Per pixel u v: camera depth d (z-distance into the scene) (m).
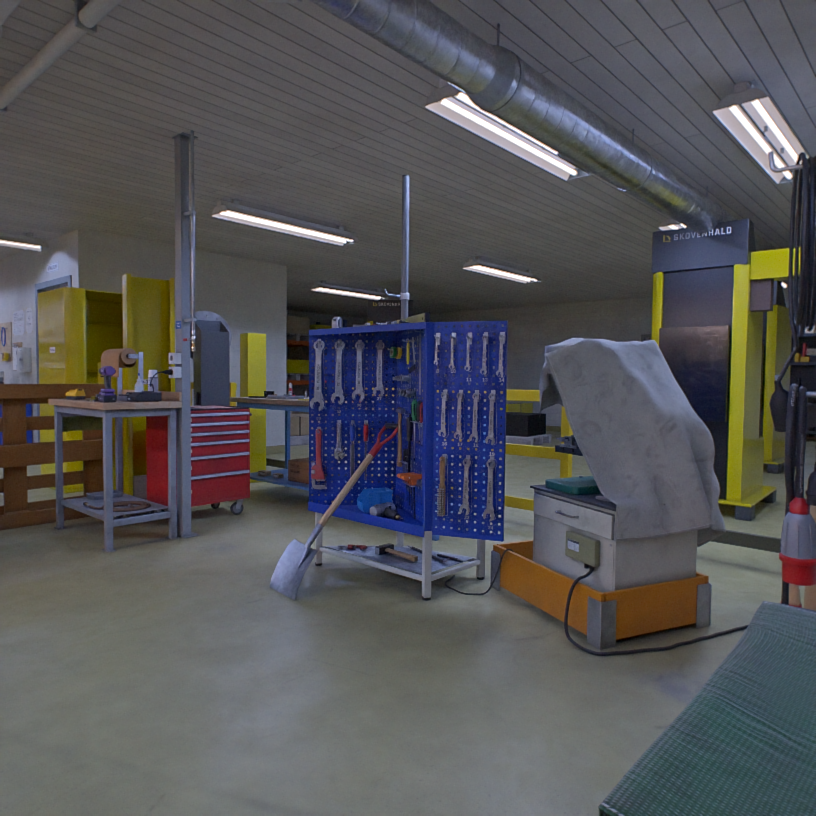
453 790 1.600
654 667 2.298
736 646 0.455
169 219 6.143
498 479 2.840
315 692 2.091
